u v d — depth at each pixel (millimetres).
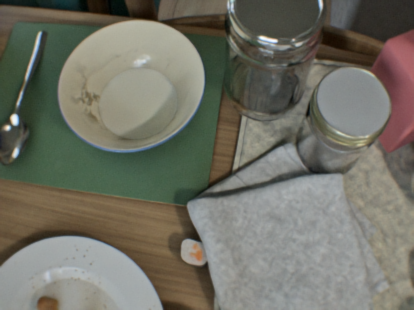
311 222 467
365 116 391
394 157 506
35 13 590
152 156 511
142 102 514
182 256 455
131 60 524
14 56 561
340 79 404
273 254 455
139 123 505
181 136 518
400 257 467
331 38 647
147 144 465
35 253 462
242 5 385
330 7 1486
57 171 506
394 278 460
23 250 461
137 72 527
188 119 450
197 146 514
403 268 463
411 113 423
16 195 503
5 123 514
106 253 461
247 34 375
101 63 511
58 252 463
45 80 547
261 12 381
